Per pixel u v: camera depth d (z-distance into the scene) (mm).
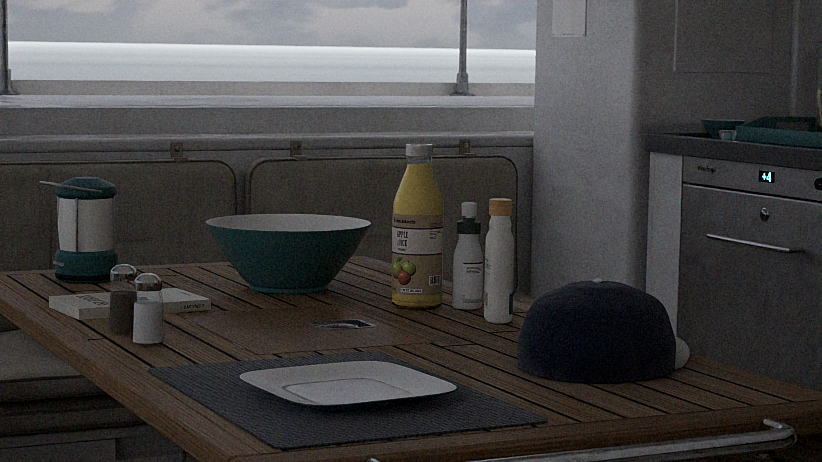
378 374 1776
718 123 3501
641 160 3587
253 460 1448
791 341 3152
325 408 1602
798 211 3121
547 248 3918
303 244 2362
